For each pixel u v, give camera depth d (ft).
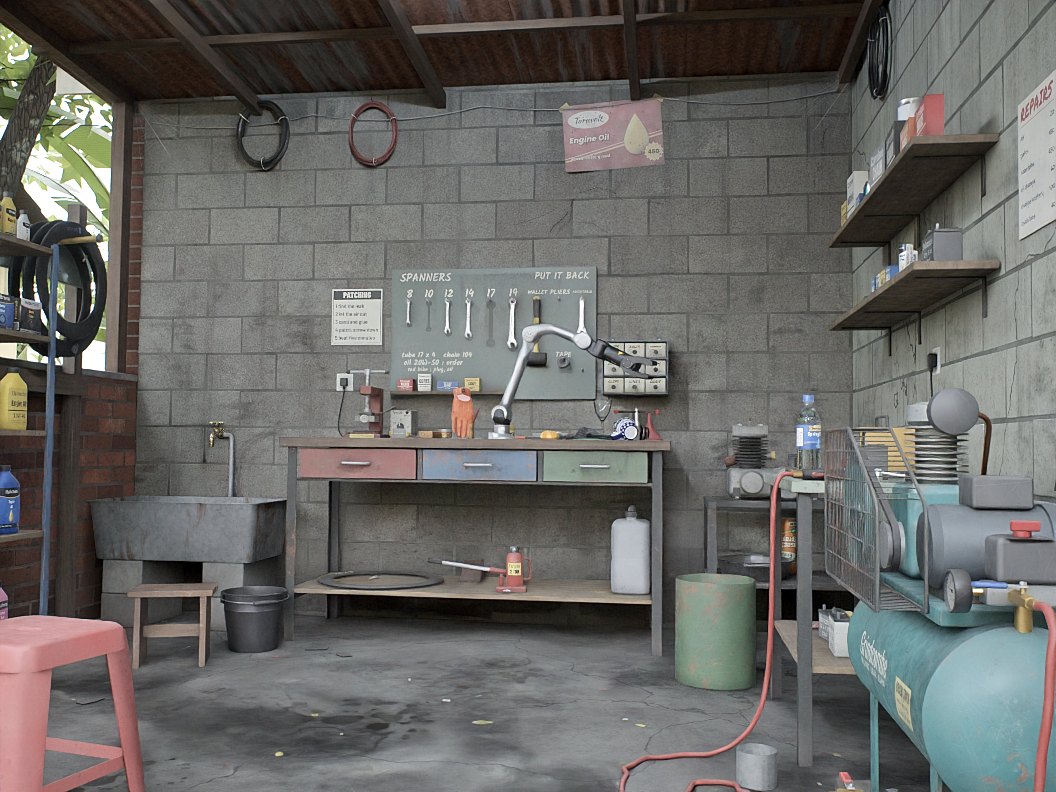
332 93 16.049
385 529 15.592
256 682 11.303
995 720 4.909
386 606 15.532
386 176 15.863
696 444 14.972
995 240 8.325
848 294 14.755
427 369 15.551
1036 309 7.383
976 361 8.815
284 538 15.826
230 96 16.297
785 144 14.988
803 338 14.819
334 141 16.010
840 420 14.689
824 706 10.520
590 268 15.260
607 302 15.259
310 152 16.058
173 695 10.685
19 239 11.303
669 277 15.142
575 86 15.494
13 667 5.997
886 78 12.332
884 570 5.929
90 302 14.164
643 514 15.034
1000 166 8.199
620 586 13.442
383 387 15.701
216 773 8.187
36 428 13.718
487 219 15.588
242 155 15.925
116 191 16.005
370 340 15.752
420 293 15.624
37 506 13.747
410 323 15.624
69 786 6.235
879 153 10.415
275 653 12.868
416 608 15.470
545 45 14.459
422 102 15.829
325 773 8.216
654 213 15.221
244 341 16.067
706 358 15.008
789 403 14.804
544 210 15.465
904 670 5.668
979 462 8.722
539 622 15.187
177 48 14.450
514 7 13.389
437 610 15.415
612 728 9.615
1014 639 5.031
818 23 13.650
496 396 15.376
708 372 14.995
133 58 15.193
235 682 11.293
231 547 14.278
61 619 6.916
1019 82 7.768
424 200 15.749
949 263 8.217
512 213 15.537
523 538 15.276
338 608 15.641
